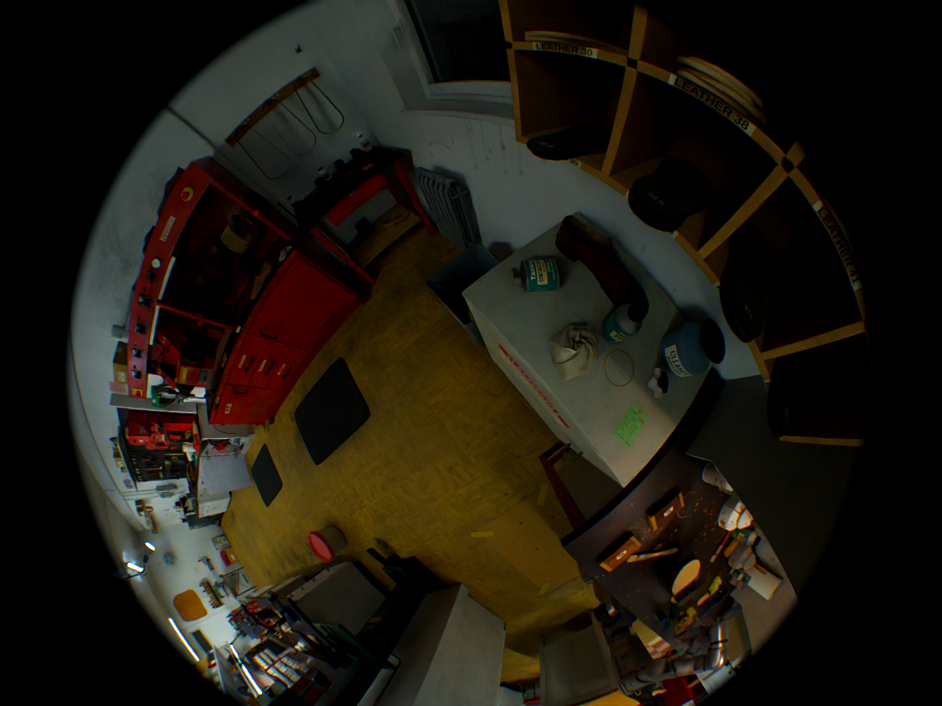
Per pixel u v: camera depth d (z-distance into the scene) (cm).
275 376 134.8
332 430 153.5
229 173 32.9
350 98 46.1
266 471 169.0
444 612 85.8
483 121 38.8
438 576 121.1
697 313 34.5
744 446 16.5
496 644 71.8
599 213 43.7
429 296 152.7
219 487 110.9
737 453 17.5
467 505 127.5
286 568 149.8
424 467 136.4
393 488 138.2
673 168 10.6
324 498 148.4
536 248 48.5
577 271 45.8
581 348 39.2
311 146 62.9
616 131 8.6
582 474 72.1
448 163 75.1
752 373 21.8
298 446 160.7
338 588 91.7
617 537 34.5
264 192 65.0
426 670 33.8
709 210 11.2
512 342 46.5
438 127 52.2
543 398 59.1
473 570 118.0
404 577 120.2
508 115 32.2
